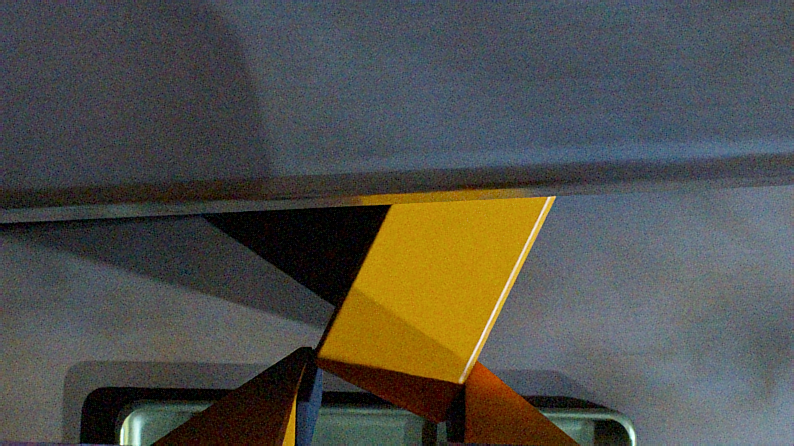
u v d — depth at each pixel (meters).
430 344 0.191
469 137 0.127
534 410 0.182
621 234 0.427
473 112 0.127
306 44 0.127
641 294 0.427
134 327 0.426
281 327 0.426
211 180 0.127
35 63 0.127
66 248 0.427
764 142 0.127
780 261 0.427
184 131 0.127
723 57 0.127
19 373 0.426
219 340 0.426
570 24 0.127
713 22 0.127
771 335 0.426
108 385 0.426
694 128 0.127
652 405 0.426
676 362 0.426
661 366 0.426
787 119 0.127
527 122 0.127
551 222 0.427
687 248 0.427
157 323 0.426
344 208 0.427
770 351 0.426
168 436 0.160
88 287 0.426
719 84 0.127
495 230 0.191
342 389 0.426
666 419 0.426
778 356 0.426
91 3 0.127
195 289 0.426
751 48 0.127
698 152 0.127
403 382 0.191
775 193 0.427
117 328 0.426
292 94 0.127
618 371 0.426
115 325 0.426
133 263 0.427
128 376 0.426
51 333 0.426
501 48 0.127
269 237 0.427
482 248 0.191
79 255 0.427
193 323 0.426
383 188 0.129
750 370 0.426
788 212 0.427
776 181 0.137
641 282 0.427
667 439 0.425
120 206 0.130
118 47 0.127
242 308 0.426
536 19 0.127
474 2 0.127
